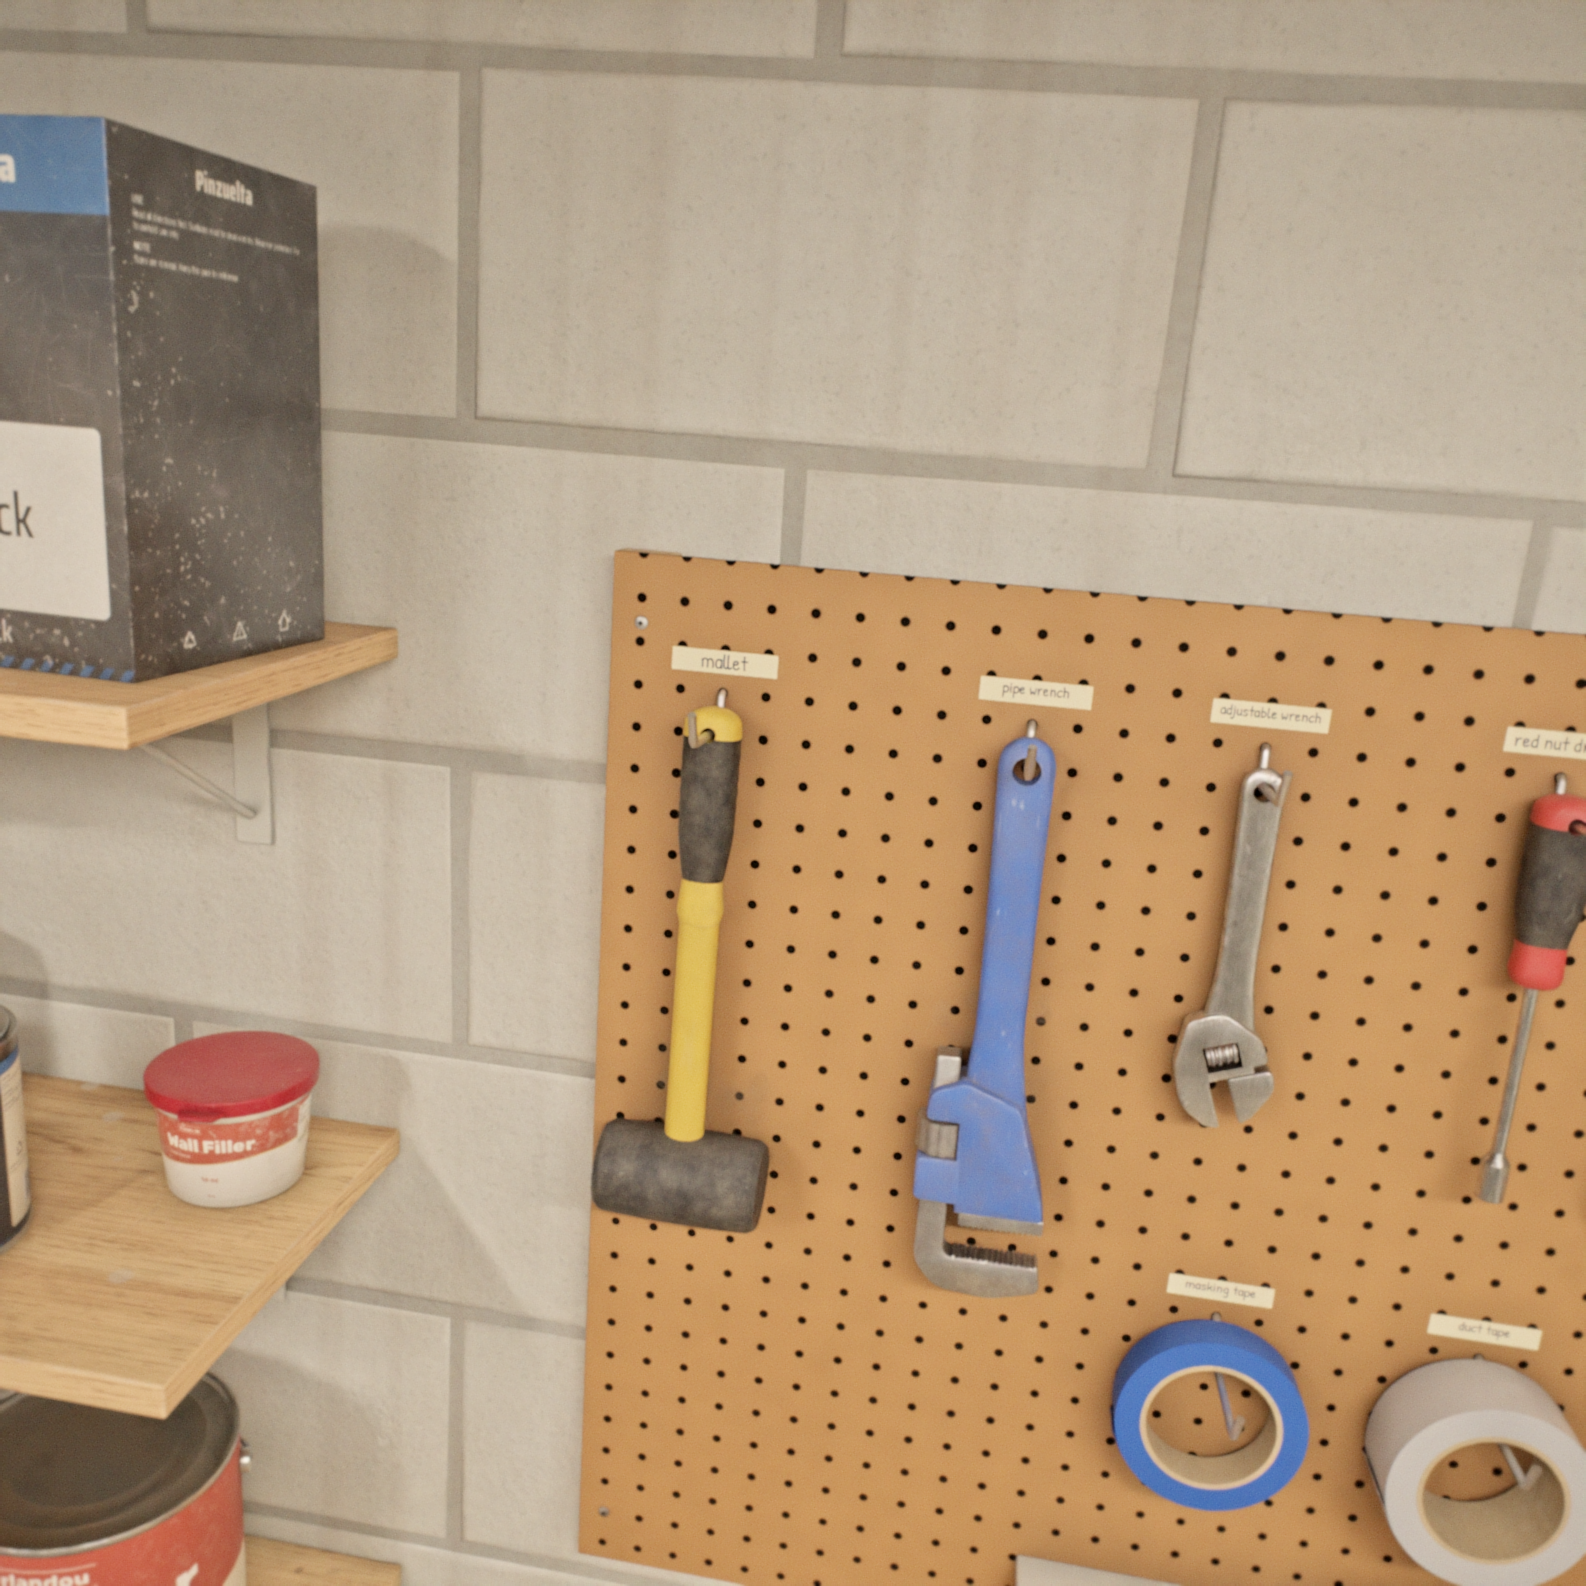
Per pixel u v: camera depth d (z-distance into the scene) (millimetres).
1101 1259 848
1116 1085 818
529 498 814
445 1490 1005
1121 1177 832
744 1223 816
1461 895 758
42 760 912
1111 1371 865
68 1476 842
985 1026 788
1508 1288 809
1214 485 751
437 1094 924
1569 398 711
